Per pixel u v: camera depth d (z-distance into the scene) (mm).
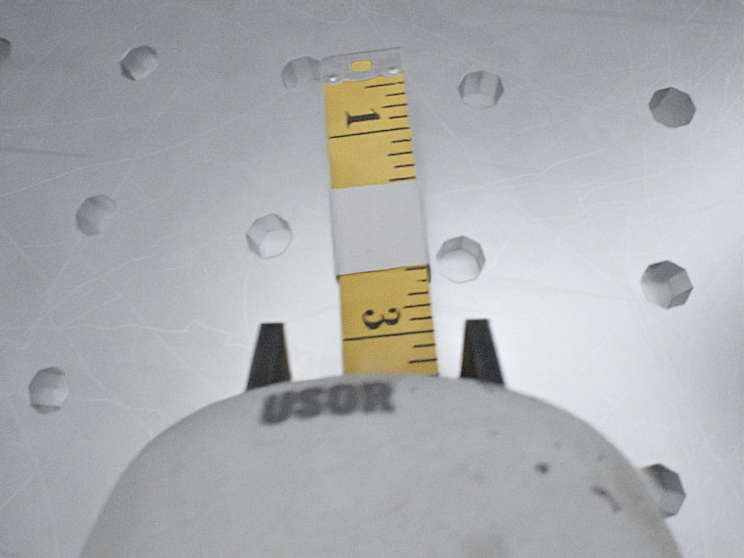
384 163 136
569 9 166
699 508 131
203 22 177
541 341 143
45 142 172
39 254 163
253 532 52
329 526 51
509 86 161
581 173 153
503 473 56
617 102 157
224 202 161
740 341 139
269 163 163
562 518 54
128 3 182
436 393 65
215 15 177
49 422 151
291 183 160
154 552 54
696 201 148
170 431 70
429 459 57
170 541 54
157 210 162
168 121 169
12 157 172
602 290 145
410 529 50
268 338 95
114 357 153
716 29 160
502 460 58
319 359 148
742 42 158
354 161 137
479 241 151
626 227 148
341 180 136
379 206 132
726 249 144
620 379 139
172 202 163
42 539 143
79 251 162
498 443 60
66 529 143
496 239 151
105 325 156
